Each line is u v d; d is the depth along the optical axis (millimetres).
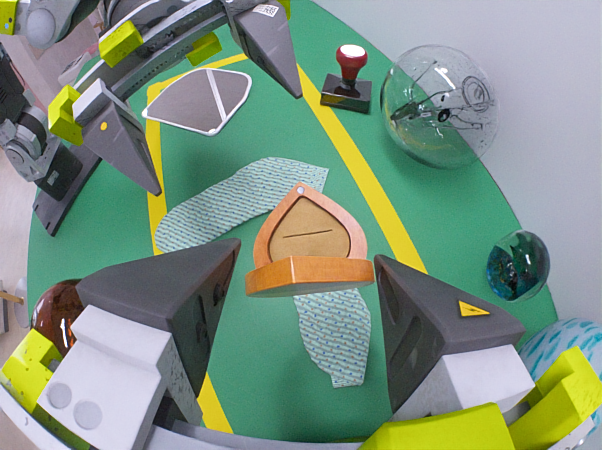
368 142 323
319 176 295
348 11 448
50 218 276
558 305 212
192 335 52
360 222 277
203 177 305
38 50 766
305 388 208
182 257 69
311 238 114
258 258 114
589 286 157
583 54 91
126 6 91
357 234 109
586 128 128
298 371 215
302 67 398
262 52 109
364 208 284
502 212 279
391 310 76
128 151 104
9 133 150
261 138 328
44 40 88
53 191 268
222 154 319
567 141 161
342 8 461
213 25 113
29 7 52
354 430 187
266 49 109
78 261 258
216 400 201
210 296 65
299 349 224
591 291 153
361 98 326
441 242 265
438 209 282
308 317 232
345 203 287
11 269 923
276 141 325
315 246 113
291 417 195
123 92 113
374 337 227
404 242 266
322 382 210
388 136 328
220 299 72
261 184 293
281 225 117
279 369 216
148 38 99
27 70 757
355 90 329
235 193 289
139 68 108
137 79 113
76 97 97
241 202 284
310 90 369
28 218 1086
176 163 316
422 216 279
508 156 260
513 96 213
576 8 64
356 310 225
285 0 120
